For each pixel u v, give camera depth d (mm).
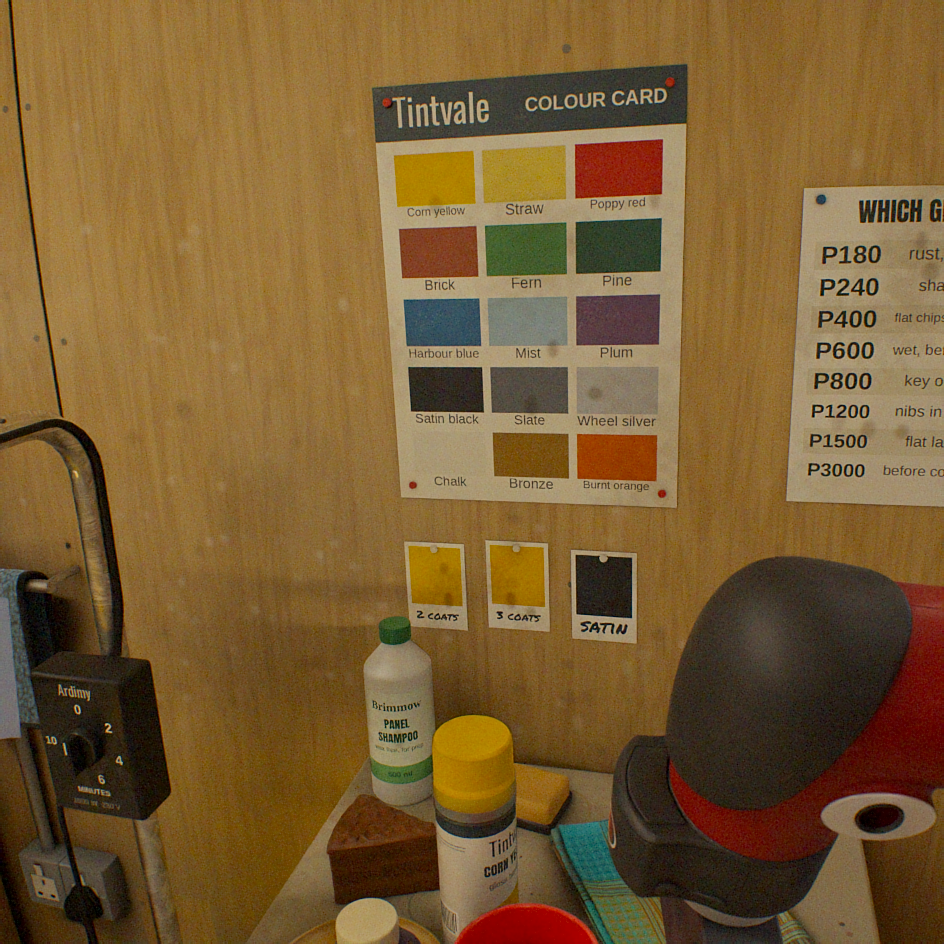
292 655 1081
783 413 864
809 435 863
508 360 913
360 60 867
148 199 961
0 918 1277
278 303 958
